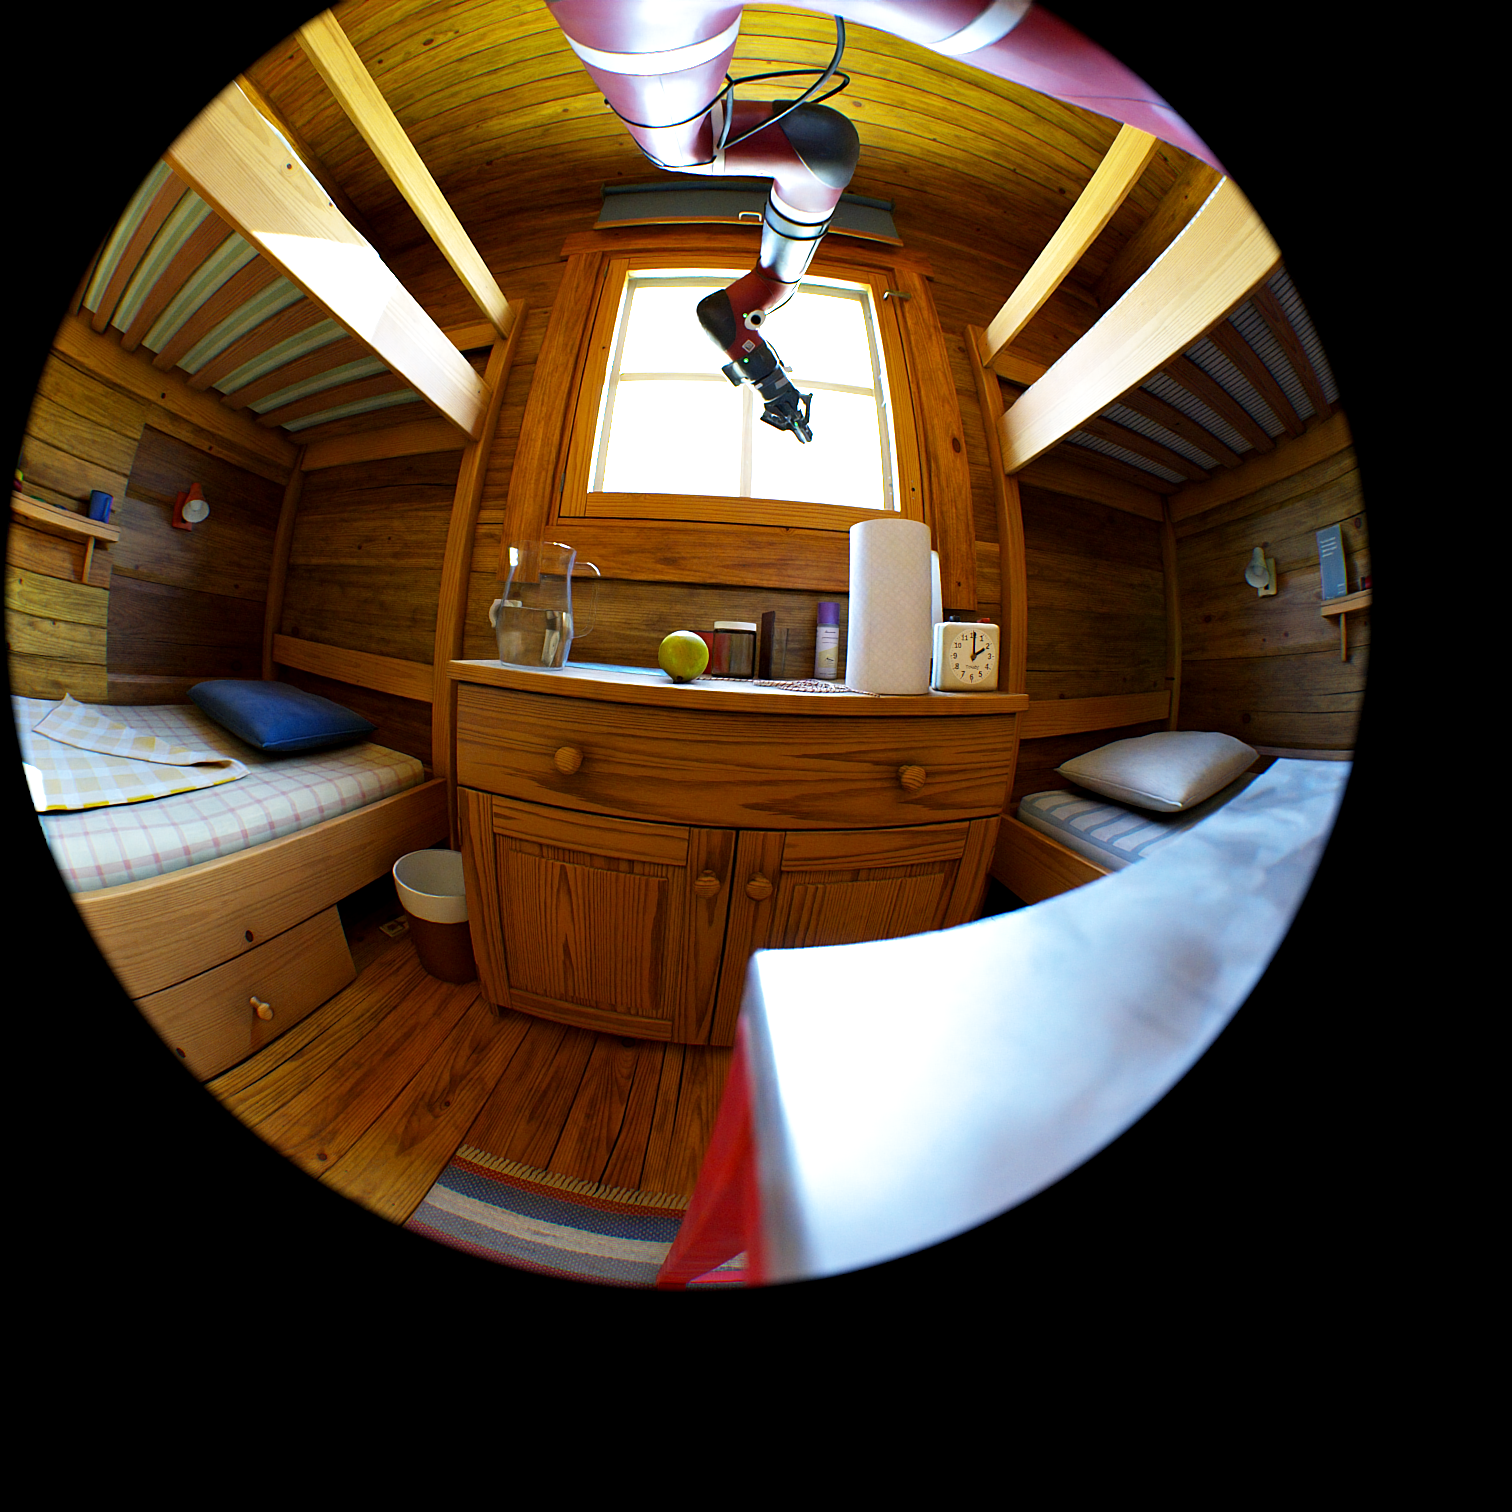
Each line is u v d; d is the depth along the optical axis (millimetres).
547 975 503
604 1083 395
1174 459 639
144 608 508
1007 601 885
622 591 987
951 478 943
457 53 400
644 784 530
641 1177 204
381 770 740
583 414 1044
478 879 527
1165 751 489
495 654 992
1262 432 301
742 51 528
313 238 331
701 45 103
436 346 743
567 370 1044
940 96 514
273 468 992
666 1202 149
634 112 189
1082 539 915
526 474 1016
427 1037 391
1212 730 589
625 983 495
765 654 802
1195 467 614
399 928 671
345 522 1074
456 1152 164
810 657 942
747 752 526
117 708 349
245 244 276
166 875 162
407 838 727
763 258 598
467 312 1132
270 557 1033
